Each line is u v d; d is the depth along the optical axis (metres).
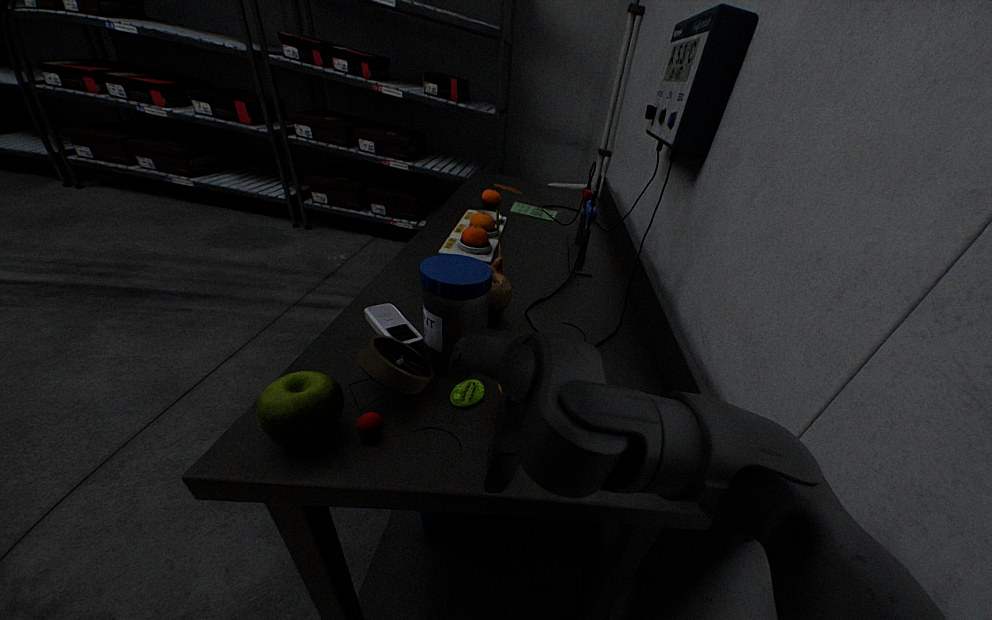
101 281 1.811
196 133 2.713
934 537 0.276
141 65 2.606
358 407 0.458
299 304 1.973
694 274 0.726
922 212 0.318
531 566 0.917
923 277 0.309
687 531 0.616
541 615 0.842
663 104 0.852
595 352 0.231
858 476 0.338
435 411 0.478
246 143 2.902
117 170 2.417
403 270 0.754
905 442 0.303
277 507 0.445
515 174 3.079
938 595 0.269
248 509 1.143
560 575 0.915
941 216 0.303
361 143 2.384
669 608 0.642
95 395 1.340
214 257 2.158
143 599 0.936
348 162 2.994
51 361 1.411
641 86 1.446
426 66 2.654
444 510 0.412
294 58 2.141
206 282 1.965
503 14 2.030
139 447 1.227
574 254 1.007
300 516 0.458
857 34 0.418
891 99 0.363
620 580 0.611
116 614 0.903
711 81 0.681
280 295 2.002
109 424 1.268
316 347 0.528
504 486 0.305
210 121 2.278
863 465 0.335
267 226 2.580
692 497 0.208
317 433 0.395
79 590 0.921
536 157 3.010
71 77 2.147
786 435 0.237
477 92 2.748
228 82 2.679
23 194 2.276
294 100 2.750
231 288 1.966
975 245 0.277
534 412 0.187
